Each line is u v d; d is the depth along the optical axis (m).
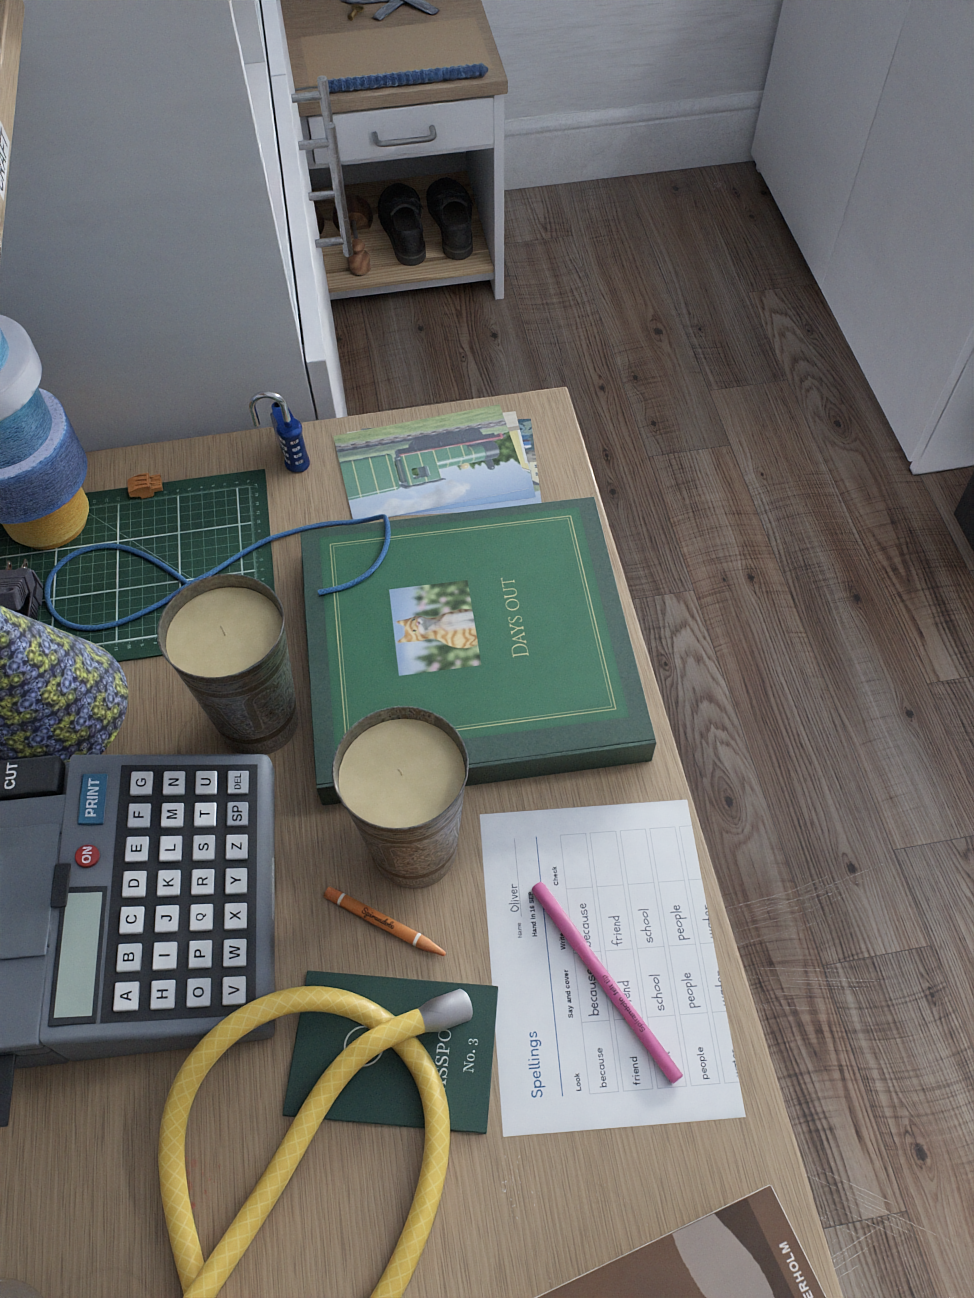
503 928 0.715
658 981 0.696
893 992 1.406
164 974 0.657
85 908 0.668
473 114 1.781
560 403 0.971
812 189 2.045
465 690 0.778
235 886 0.693
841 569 1.770
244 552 0.876
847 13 1.813
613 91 2.182
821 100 1.953
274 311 0.881
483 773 0.756
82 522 0.883
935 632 1.703
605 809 0.760
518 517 0.863
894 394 1.856
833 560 1.780
